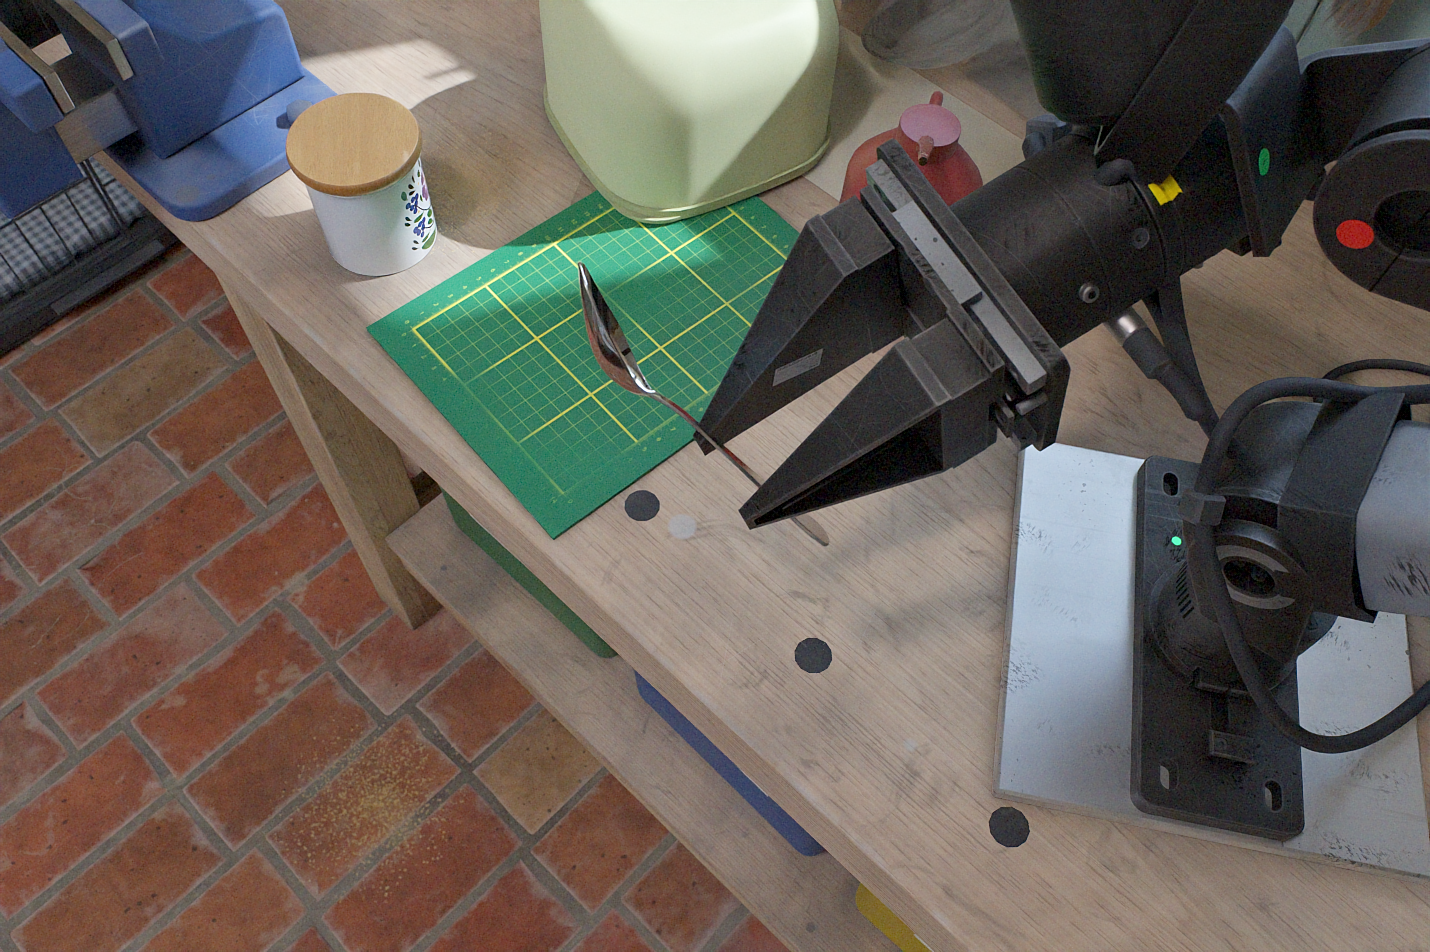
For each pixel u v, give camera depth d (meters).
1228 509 0.466
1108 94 0.358
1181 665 0.552
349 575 1.557
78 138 0.679
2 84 0.587
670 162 0.676
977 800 0.545
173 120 0.698
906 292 0.413
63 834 1.379
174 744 1.437
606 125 0.672
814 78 0.678
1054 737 0.550
